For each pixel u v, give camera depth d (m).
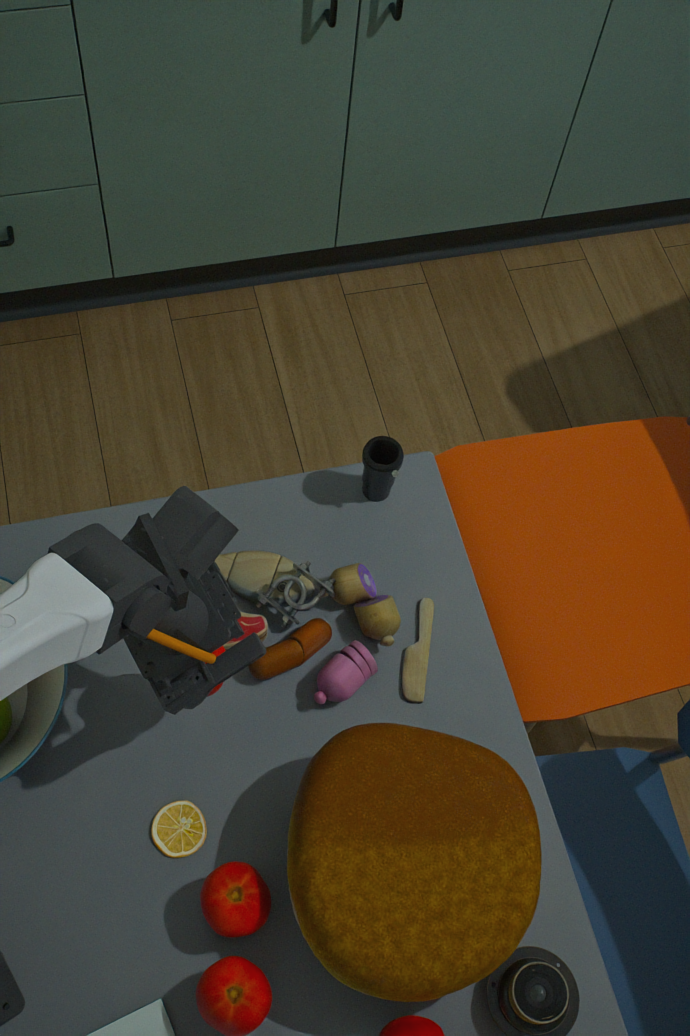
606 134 2.132
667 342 2.361
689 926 1.351
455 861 0.992
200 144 1.909
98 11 1.644
